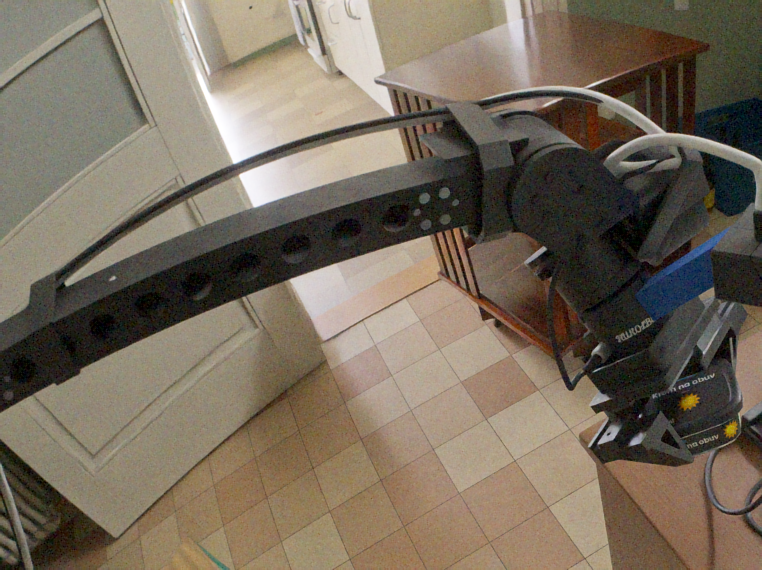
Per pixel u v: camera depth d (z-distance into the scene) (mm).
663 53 1102
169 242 232
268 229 242
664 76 1855
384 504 1518
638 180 358
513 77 1059
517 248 1704
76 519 1519
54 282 195
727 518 548
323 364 1803
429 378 1740
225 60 4299
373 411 1685
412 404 1691
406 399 1702
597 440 426
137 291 215
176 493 1561
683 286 365
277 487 1558
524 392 1694
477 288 1591
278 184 2533
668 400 460
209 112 1129
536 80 1040
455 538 1460
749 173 1989
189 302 238
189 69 1006
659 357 390
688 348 407
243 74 3950
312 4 2856
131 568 1421
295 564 1429
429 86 1075
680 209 375
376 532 1474
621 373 408
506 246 1713
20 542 283
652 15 1632
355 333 1868
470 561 1426
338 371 1781
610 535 772
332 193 265
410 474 1564
